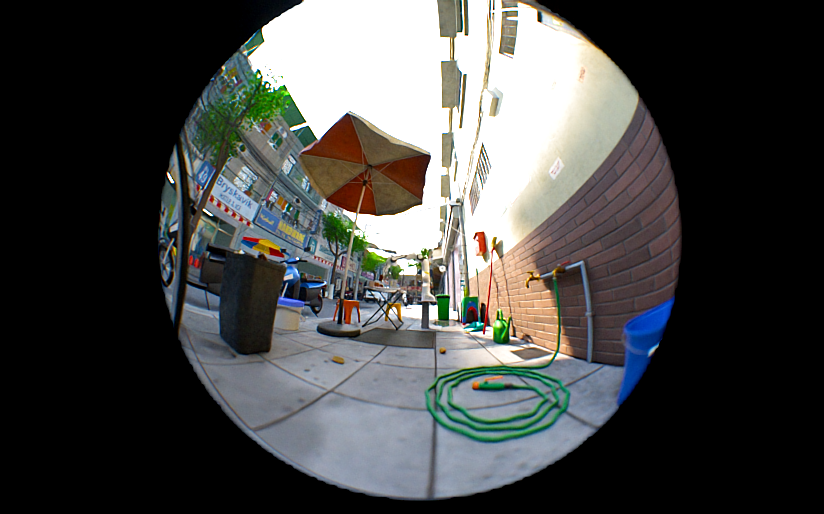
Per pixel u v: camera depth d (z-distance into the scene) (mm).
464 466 111
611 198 397
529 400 317
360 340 1196
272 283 625
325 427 204
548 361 577
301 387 355
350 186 2488
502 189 1649
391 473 94
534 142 935
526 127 989
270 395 229
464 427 260
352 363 702
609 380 171
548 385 358
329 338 1097
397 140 1510
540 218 992
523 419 232
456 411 345
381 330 1732
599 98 276
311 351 732
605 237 449
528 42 498
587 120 416
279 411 183
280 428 120
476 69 1724
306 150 1614
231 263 500
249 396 160
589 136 442
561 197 752
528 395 349
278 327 969
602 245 468
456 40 2277
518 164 1229
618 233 373
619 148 288
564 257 746
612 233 407
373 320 2515
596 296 473
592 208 522
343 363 679
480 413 316
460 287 5891
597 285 478
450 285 8651
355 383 498
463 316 2301
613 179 368
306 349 740
